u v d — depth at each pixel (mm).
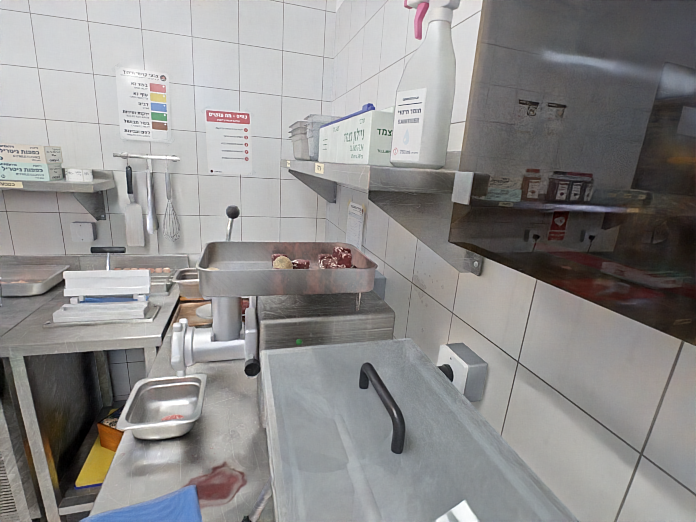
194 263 1809
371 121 654
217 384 944
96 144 1545
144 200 1662
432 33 524
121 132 1554
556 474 511
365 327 765
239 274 639
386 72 1095
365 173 511
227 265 833
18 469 1210
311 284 685
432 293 847
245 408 861
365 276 713
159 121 1584
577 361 477
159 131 1595
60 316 1180
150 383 840
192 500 611
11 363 1092
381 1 1124
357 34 1363
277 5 1592
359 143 718
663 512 376
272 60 1649
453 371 666
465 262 681
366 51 1267
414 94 549
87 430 1683
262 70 1649
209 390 917
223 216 1785
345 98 1534
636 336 403
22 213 1537
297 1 1610
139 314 1253
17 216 1535
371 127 657
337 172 662
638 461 402
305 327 724
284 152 1781
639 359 400
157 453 713
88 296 1405
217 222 1784
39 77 1423
